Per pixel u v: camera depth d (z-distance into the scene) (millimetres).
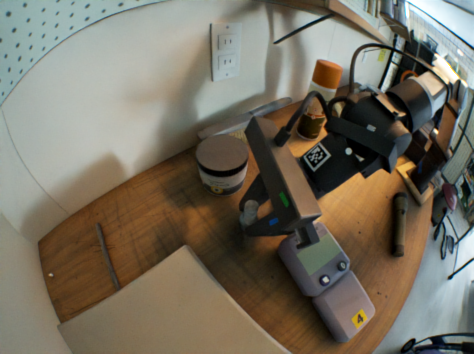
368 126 142
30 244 189
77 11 70
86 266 220
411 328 485
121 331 115
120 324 120
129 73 219
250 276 243
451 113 141
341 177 173
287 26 333
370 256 255
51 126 168
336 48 514
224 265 252
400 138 120
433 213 1073
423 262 895
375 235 281
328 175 176
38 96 118
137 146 318
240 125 376
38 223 210
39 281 152
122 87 226
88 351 72
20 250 128
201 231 285
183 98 319
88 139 235
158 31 200
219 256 261
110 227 274
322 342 171
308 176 188
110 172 307
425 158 310
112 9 114
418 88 108
